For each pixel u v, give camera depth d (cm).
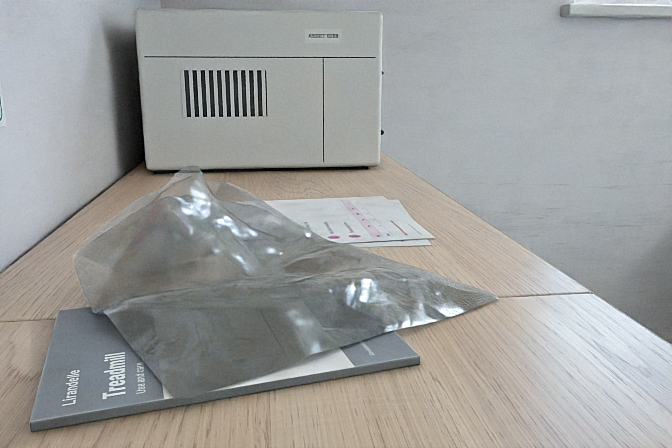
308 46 99.2
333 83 101.2
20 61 61.5
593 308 44.4
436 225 68.1
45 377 33.2
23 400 32.0
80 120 81.4
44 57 68.4
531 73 169.5
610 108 175.0
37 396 31.3
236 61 98.3
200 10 96.0
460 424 29.9
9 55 58.8
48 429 29.5
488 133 172.1
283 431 29.3
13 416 30.6
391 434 29.1
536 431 29.3
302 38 98.8
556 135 174.9
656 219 185.6
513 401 32.0
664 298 192.7
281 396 32.4
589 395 32.6
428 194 85.1
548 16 166.3
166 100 98.3
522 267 53.7
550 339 39.3
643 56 172.6
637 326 41.3
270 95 100.3
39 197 65.6
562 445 28.2
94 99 88.6
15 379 34.2
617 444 28.3
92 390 31.9
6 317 42.8
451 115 169.4
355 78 101.4
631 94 174.8
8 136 58.0
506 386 33.5
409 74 165.2
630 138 178.1
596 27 168.8
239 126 100.9
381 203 78.3
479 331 40.5
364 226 66.9
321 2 157.7
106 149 94.6
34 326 41.3
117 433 29.1
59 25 73.9
